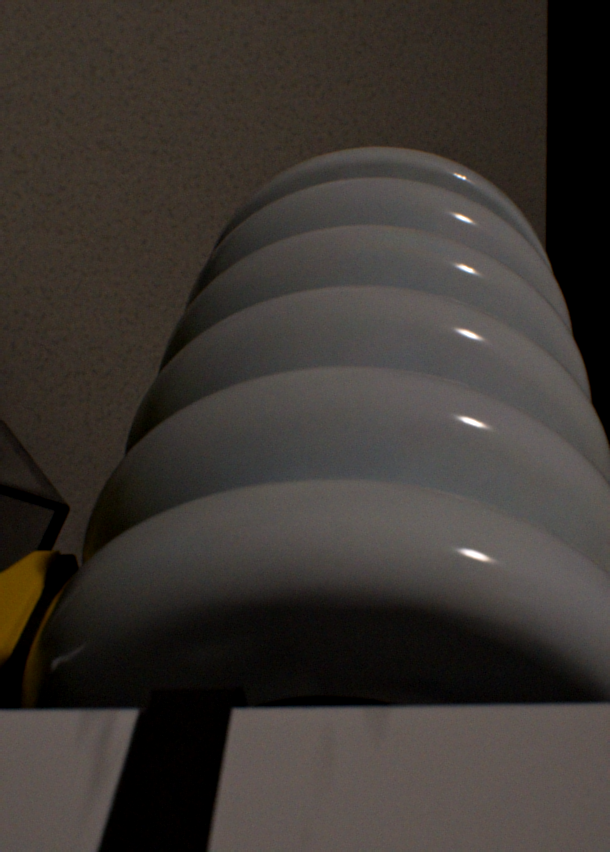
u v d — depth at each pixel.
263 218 0.128
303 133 0.286
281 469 0.081
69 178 0.254
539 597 0.066
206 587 0.067
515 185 0.334
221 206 0.279
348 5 0.281
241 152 0.277
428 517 0.067
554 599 0.067
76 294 0.265
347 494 0.069
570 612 0.067
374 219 0.123
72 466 0.279
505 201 0.139
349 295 0.096
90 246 0.263
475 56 0.309
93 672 0.074
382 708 0.051
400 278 0.109
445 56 0.303
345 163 0.136
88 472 0.283
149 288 0.275
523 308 0.112
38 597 0.099
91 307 0.268
